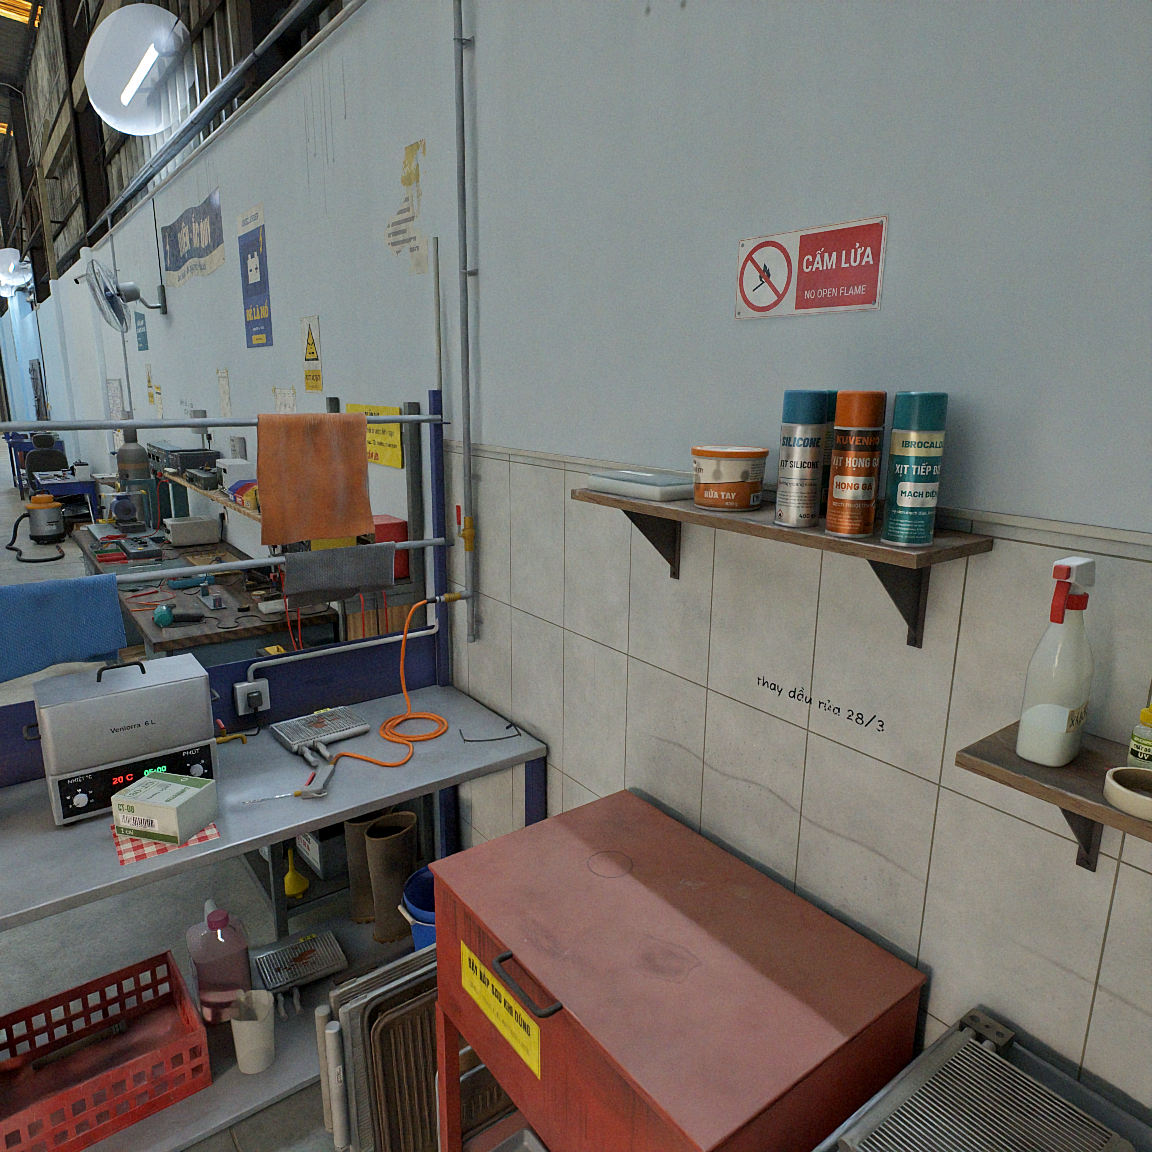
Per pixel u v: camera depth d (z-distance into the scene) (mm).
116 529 4915
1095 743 1032
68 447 11622
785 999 1217
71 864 1589
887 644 1289
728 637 1568
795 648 1439
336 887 2689
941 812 1251
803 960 1300
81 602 1830
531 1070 1320
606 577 1854
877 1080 1236
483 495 2256
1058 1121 1021
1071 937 1117
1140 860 1034
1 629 1748
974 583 1162
